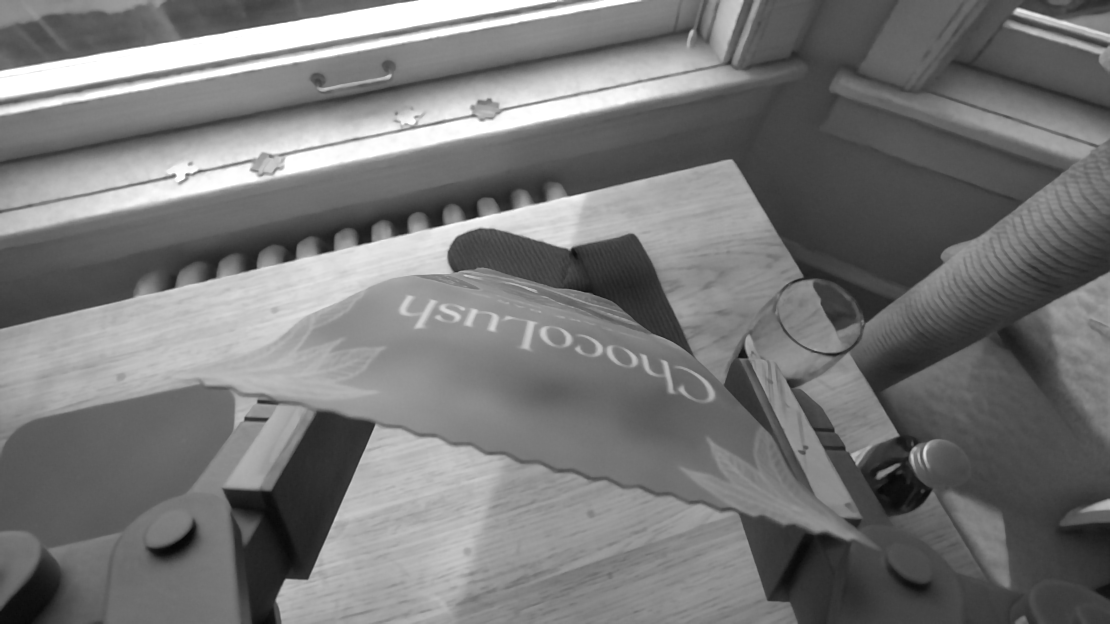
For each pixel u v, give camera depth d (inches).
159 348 20.64
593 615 16.58
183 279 31.18
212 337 20.88
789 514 2.26
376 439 19.08
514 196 34.82
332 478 3.38
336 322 2.78
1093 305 23.91
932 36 29.89
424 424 2.14
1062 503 29.84
